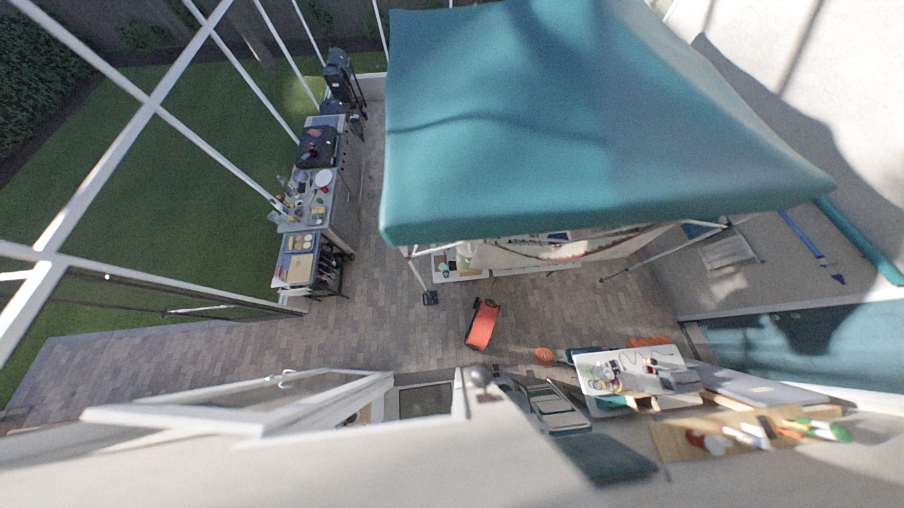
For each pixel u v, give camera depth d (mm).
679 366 2188
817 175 1292
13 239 3702
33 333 3068
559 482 455
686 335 2992
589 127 1300
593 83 1308
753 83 2142
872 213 1614
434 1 5505
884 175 1556
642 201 1247
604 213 1259
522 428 744
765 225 2159
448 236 1337
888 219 1558
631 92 1339
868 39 1564
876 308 1637
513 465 534
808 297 1943
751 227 2259
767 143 1327
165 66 5815
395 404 2704
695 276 2821
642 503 1066
